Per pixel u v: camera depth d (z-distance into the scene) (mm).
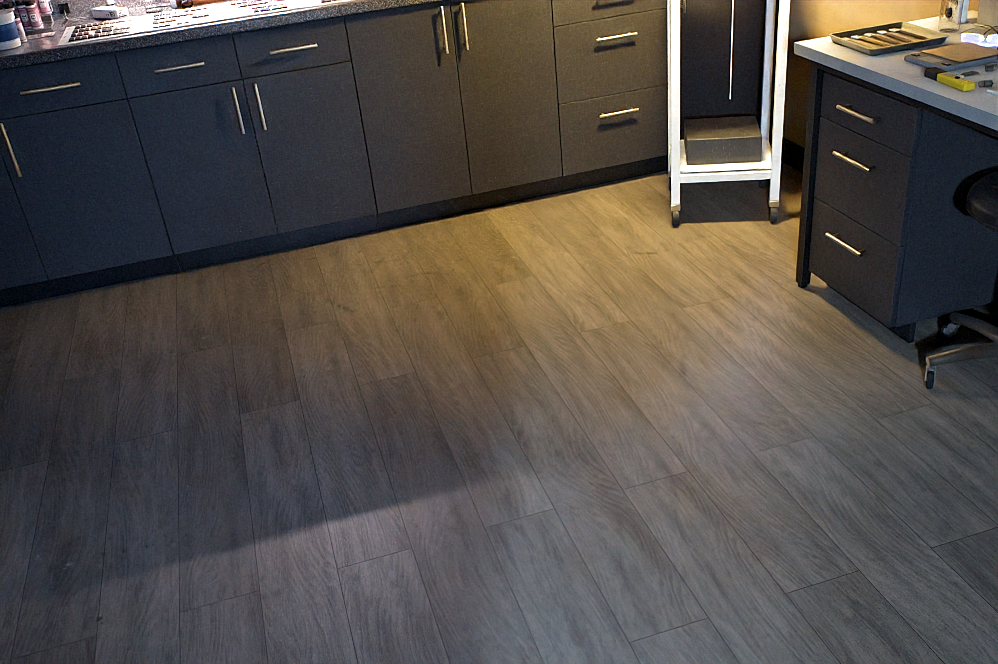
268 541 2329
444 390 2836
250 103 3473
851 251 2799
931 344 2800
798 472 2362
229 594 2185
